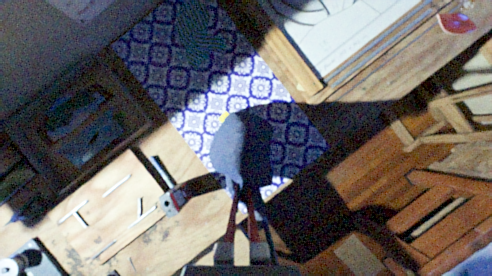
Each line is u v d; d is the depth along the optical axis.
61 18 0.370
